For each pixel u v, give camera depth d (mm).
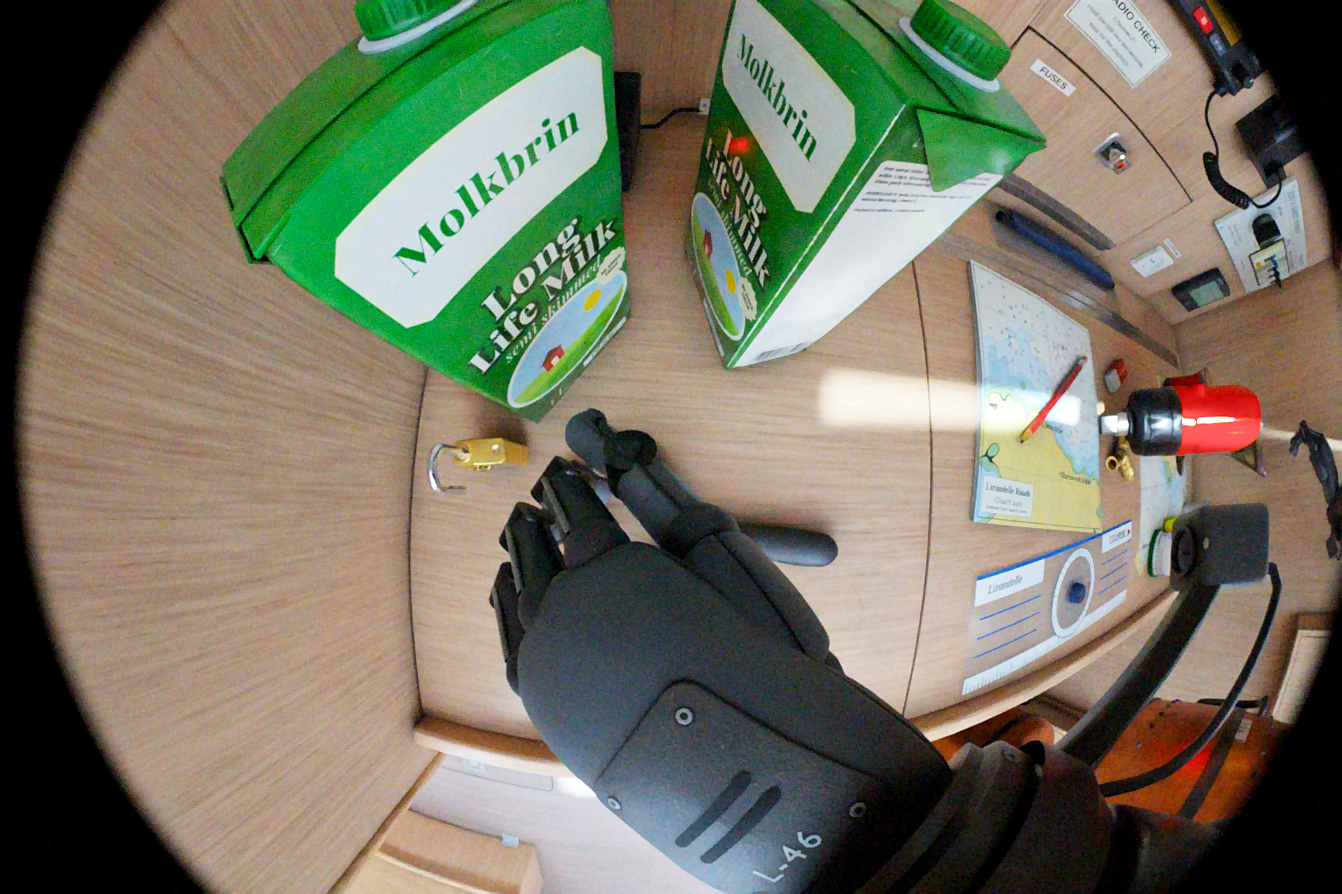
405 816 700
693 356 237
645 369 233
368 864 377
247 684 60
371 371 163
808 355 245
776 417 237
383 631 163
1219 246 148
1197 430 160
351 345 144
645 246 246
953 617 229
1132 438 234
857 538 231
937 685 219
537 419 214
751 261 146
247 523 81
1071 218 269
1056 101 152
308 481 118
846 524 231
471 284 92
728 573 69
